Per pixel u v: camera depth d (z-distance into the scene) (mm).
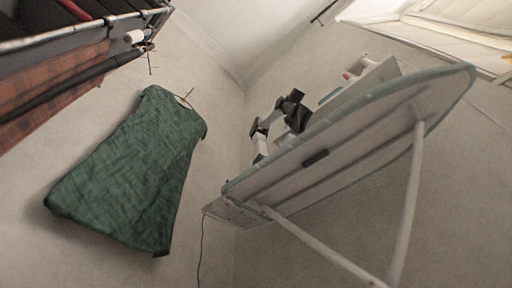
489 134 496
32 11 484
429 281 425
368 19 1778
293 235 838
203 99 1725
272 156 653
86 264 531
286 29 2355
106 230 573
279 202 810
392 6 1848
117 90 1037
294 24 2318
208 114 1646
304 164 640
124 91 1075
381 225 611
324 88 1354
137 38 765
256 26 2329
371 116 552
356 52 1327
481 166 475
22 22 500
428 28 1408
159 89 1199
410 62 912
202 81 1908
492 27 982
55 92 462
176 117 1192
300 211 891
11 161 504
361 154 647
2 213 431
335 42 1653
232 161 1522
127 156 807
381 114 547
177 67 1693
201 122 1351
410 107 515
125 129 833
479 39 989
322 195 788
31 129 456
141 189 754
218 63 2521
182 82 1617
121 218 633
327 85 1349
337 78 1310
